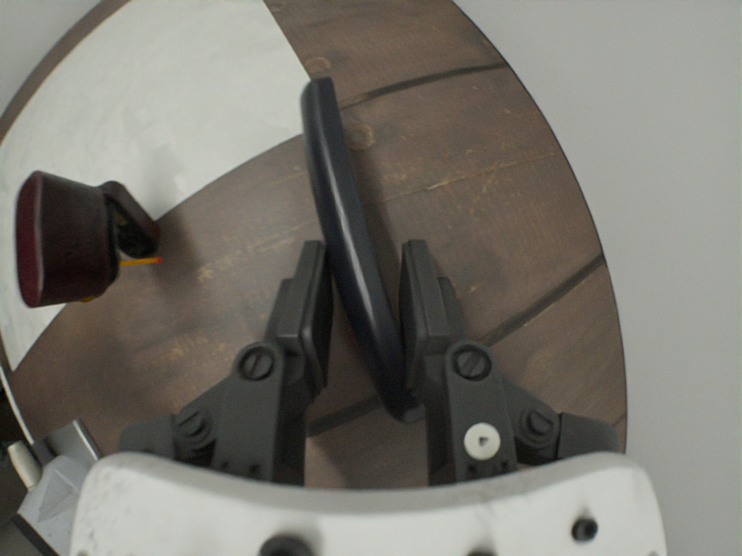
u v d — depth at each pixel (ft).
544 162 0.445
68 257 0.174
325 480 0.432
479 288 0.440
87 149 0.366
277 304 0.247
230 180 0.404
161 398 0.403
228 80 0.394
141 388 0.399
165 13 0.361
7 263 0.336
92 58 0.342
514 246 0.444
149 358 0.400
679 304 0.289
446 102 0.427
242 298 0.412
